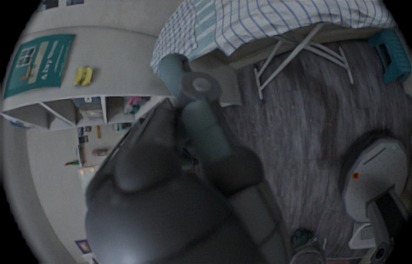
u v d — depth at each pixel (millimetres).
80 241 601
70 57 220
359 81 404
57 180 641
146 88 505
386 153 200
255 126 1067
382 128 299
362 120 436
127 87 438
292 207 854
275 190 974
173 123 57
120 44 389
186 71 55
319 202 683
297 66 733
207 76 57
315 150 726
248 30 168
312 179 742
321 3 66
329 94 604
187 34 277
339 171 583
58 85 202
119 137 1378
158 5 322
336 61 400
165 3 322
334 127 609
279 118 909
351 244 257
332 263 290
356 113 468
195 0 241
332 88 579
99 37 302
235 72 1108
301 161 808
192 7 251
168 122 56
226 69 997
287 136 878
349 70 432
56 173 648
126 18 327
